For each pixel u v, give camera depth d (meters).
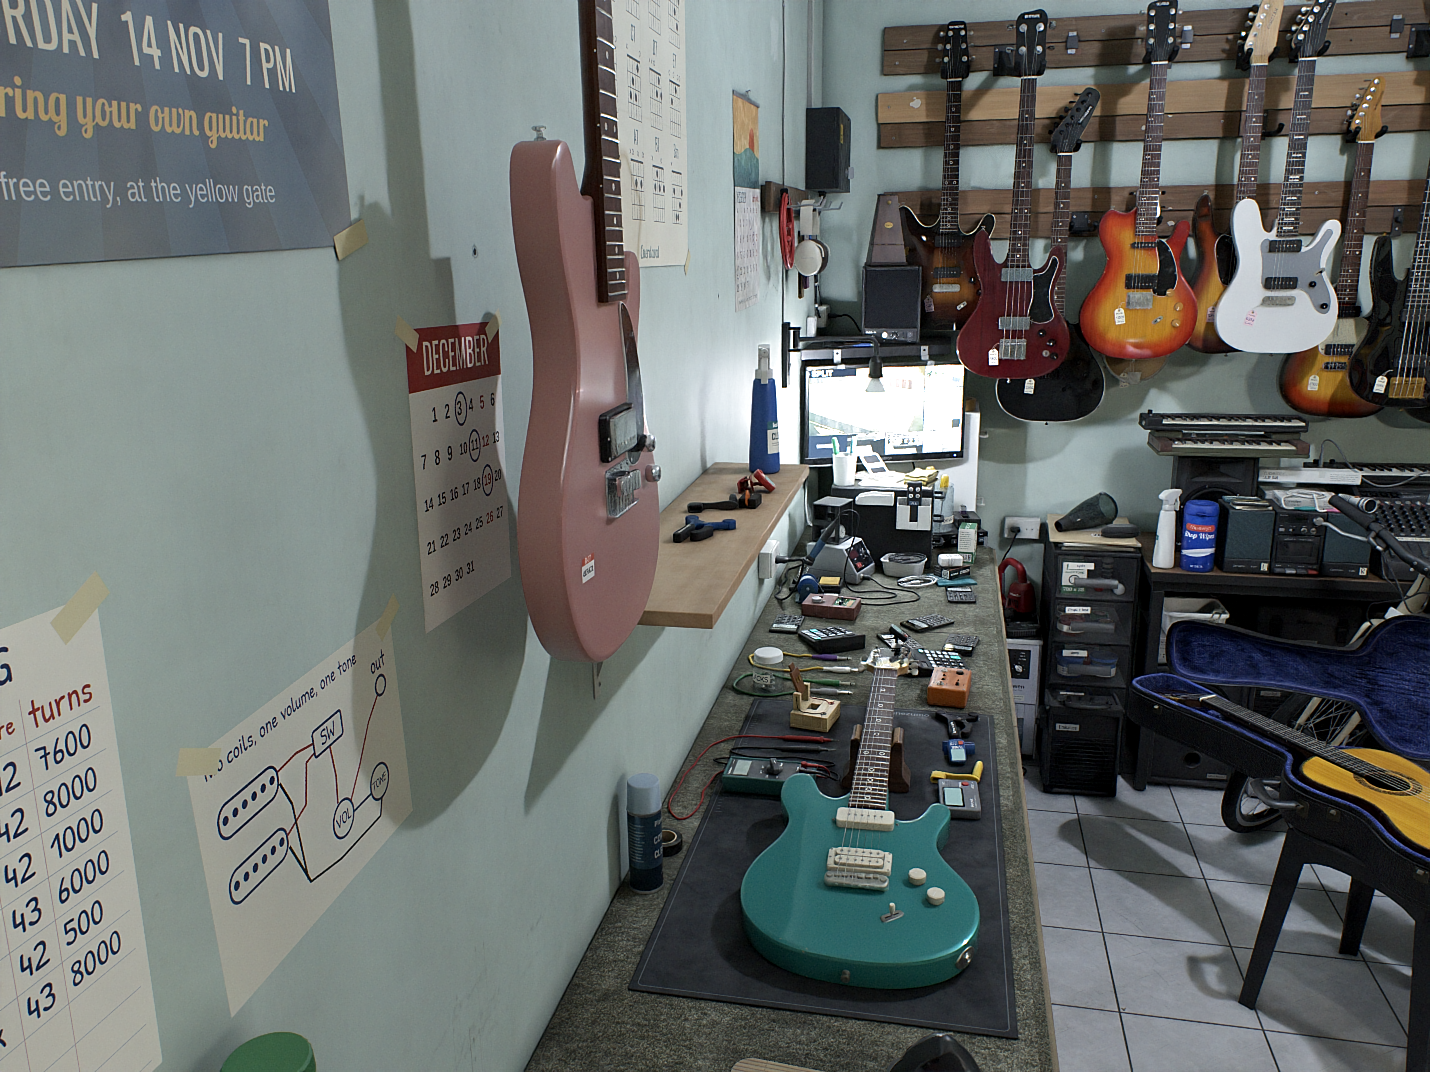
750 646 2.592
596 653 1.041
